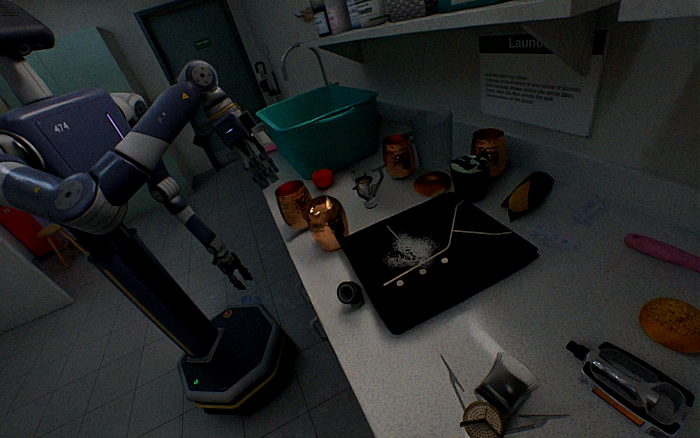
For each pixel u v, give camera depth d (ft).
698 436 0.851
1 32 1.746
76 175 1.482
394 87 3.830
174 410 4.405
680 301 1.117
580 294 1.384
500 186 2.292
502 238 1.687
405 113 3.771
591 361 1.067
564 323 1.291
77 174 1.488
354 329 1.570
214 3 10.968
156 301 3.417
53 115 2.033
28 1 8.394
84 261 9.546
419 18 1.918
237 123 1.901
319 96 4.217
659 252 1.334
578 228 1.732
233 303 6.151
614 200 1.814
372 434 3.560
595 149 1.846
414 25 1.801
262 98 12.947
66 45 8.171
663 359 1.056
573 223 1.776
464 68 2.594
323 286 1.889
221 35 11.569
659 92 1.406
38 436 4.481
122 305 6.988
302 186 2.288
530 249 1.566
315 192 2.964
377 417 1.178
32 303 7.149
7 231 9.702
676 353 1.059
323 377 4.362
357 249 1.930
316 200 2.056
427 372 1.284
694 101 1.295
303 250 2.246
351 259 1.892
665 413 0.924
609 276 1.416
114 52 9.135
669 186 1.495
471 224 1.849
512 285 1.538
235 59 12.193
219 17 11.254
